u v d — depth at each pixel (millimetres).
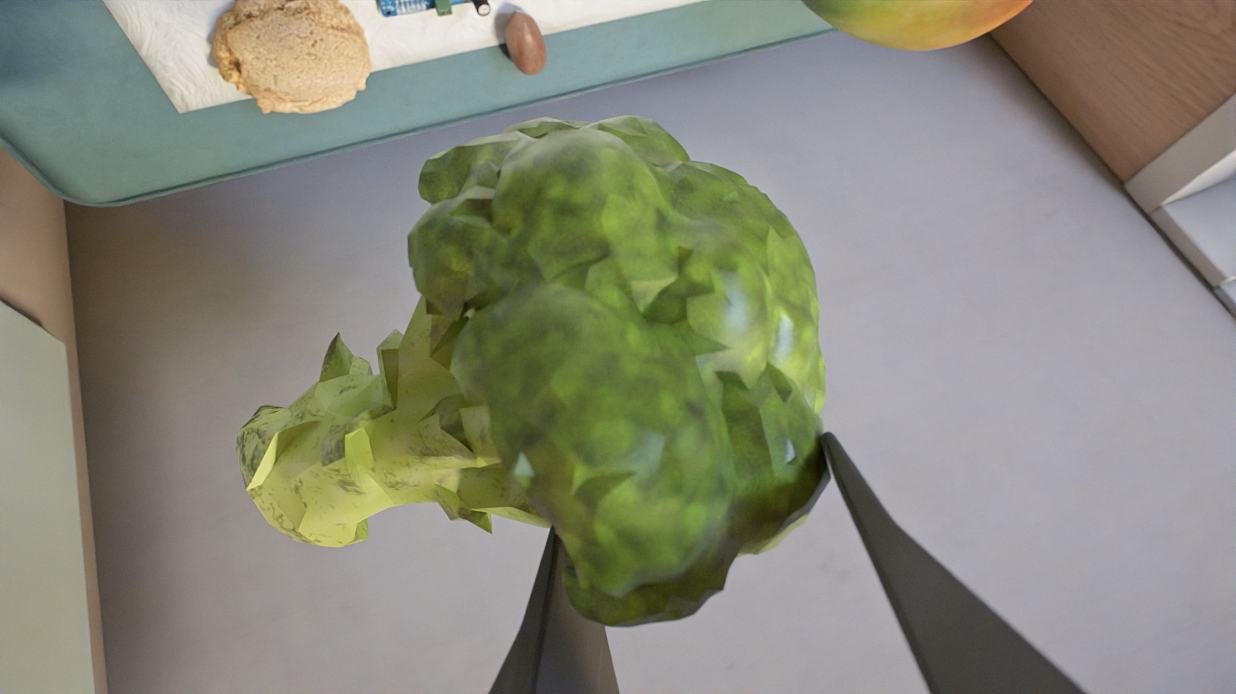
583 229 127
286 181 467
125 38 302
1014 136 547
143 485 369
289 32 308
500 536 373
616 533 116
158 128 348
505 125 506
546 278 127
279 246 443
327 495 197
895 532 121
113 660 331
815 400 166
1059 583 388
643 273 130
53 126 325
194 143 364
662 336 128
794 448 140
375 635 346
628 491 113
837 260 477
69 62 302
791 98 545
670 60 454
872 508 127
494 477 190
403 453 187
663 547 120
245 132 371
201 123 355
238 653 337
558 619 147
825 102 546
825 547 385
